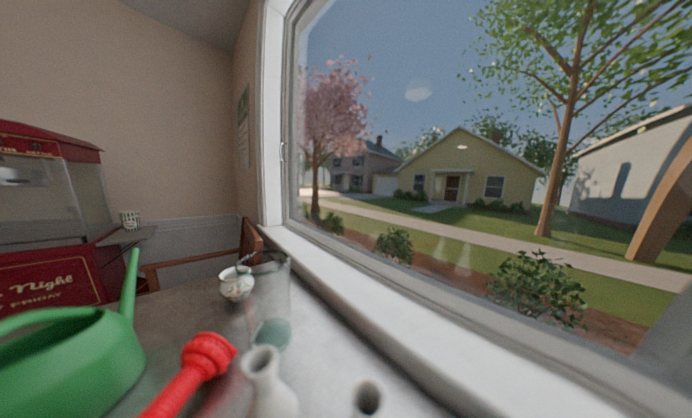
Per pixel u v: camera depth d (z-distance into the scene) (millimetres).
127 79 919
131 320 249
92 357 158
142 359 214
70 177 637
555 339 201
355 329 369
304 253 579
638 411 152
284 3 640
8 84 699
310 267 486
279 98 786
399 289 398
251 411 143
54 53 746
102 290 742
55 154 599
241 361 256
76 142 675
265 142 781
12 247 573
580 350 180
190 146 1259
